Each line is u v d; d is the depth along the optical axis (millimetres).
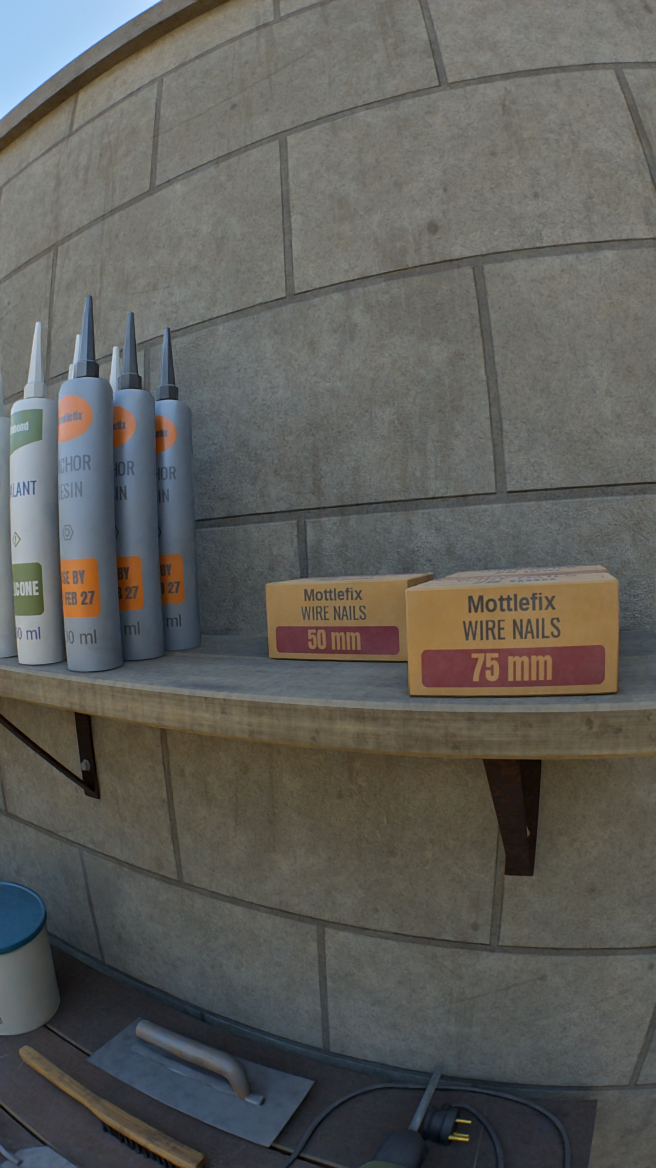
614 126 427
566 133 452
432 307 530
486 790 518
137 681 407
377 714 317
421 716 305
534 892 494
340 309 573
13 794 863
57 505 501
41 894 851
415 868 551
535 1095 477
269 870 631
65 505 445
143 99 702
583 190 451
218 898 668
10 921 624
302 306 592
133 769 721
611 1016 445
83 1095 443
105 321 725
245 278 623
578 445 474
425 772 546
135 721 399
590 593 280
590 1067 449
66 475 444
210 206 645
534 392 490
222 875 663
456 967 530
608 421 460
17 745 845
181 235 665
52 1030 593
